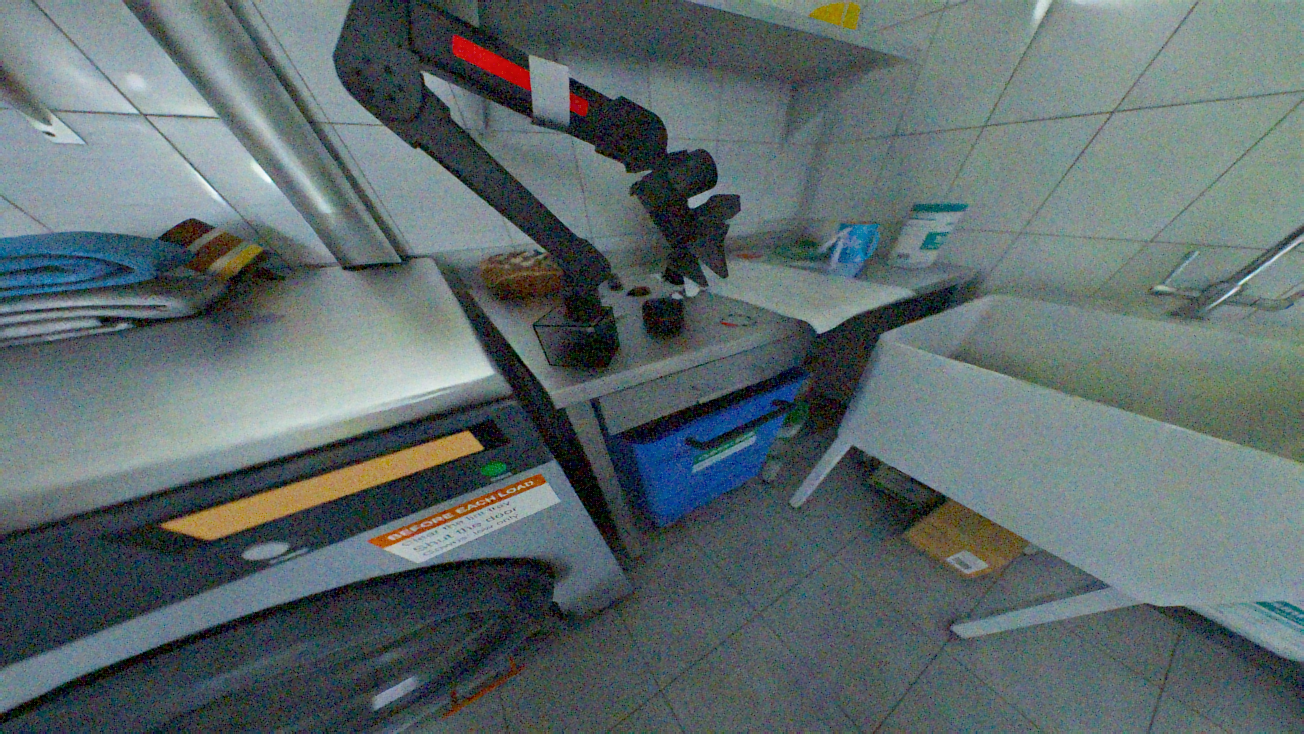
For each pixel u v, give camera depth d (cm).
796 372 74.8
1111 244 66.1
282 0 43.1
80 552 17.2
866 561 94.5
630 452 61.3
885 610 83.7
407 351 27.0
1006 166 72.1
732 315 56.6
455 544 34.1
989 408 47.2
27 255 28.3
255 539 21.8
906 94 79.1
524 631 50.2
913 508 109.3
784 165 99.4
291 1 43.5
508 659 69.1
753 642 78.5
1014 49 64.0
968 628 74.5
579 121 35.7
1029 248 75.3
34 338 30.0
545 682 73.0
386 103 28.4
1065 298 70.7
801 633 79.8
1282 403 52.9
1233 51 49.0
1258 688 69.5
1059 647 76.3
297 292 44.0
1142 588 44.3
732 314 56.3
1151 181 59.3
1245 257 55.9
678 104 74.4
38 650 19.4
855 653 76.2
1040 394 41.6
